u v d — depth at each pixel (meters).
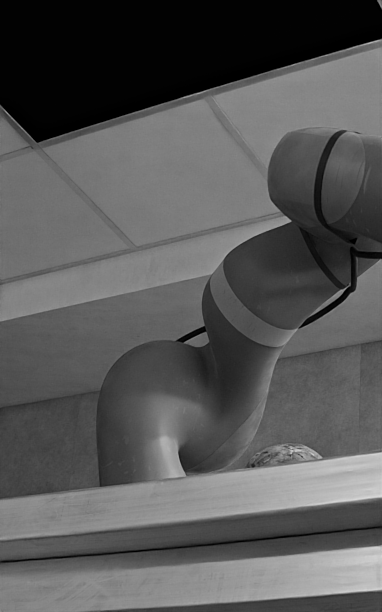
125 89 3.229
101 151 3.490
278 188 1.415
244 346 1.549
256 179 3.533
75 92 3.260
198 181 3.572
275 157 1.424
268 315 1.519
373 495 0.844
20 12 2.997
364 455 0.863
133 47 3.076
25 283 4.160
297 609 1.099
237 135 3.354
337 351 4.054
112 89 3.234
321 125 3.280
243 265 1.521
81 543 0.989
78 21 3.008
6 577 1.050
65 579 1.015
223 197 3.631
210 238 3.796
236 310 1.528
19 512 1.012
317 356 4.088
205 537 0.942
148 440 1.580
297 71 3.096
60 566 1.024
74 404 4.579
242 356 1.561
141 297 3.897
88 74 3.188
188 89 3.202
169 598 0.951
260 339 1.541
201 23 2.972
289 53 3.034
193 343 4.136
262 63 3.079
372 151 1.335
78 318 4.065
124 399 1.608
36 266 4.098
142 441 1.579
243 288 1.517
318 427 3.957
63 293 4.036
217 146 3.414
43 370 4.444
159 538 0.956
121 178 3.599
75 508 0.982
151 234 3.851
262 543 0.930
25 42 3.097
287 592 0.898
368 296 3.745
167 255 3.861
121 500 0.961
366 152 1.338
